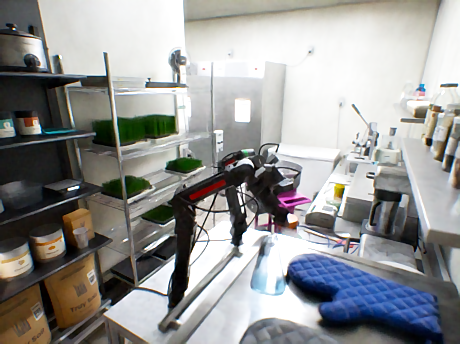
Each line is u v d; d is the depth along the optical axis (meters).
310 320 0.486
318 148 3.876
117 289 2.291
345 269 0.584
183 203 0.807
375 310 0.481
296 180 2.507
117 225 2.246
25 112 1.303
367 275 0.567
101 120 1.771
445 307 0.523
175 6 2.401
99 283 2.185
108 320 0.930
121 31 1.973
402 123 3.456
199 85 3.787
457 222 0.441
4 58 1.219
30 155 1.588
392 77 3.366
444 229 0.418
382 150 2.968
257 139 3.602
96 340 1.834
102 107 1.943
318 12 3.543
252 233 1.470
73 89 1.741
